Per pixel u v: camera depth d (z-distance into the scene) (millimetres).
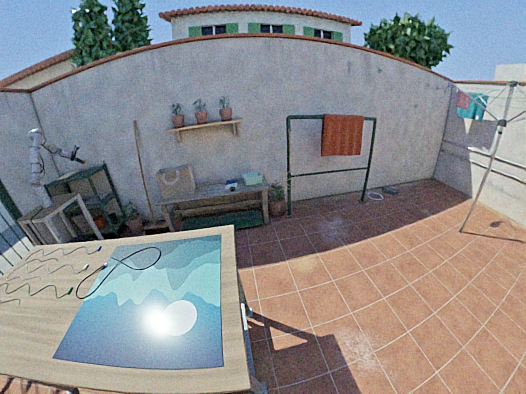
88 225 1616
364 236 1668
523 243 1054
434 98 2111
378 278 1203
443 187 2533
